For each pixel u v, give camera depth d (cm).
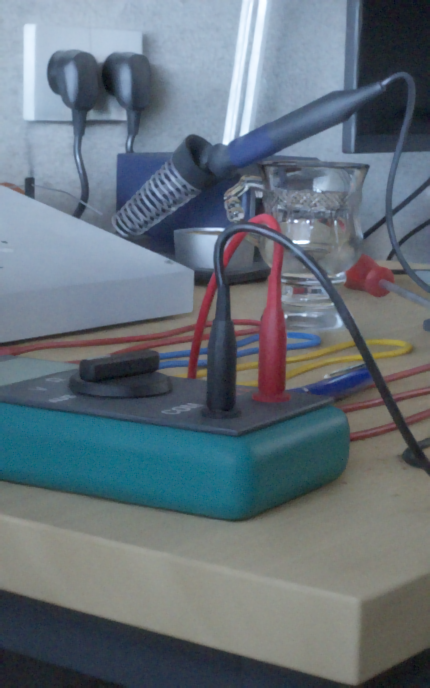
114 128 145.1
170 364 80.8
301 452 55.8
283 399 58.2
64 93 134.9
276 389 58.2
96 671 56.3
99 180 144.3
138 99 141.2
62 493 57.3
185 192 129.4
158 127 150.1
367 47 145.0
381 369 83.9
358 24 143.6
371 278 110.9
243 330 93.9
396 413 54.3
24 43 134.6
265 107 163.4
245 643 48.7
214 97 156.5
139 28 146.3
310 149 170.9
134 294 95.8
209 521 54.1
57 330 90.7
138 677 55.2
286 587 47.6
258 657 48.5
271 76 163.7
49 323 90.1
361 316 103.0
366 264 112.5
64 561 52.8
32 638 57.9
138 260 99.1
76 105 135.2
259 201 126.3
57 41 136.2
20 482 57.9
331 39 171.7
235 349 55.1
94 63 136.0
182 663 53.9
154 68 148.7
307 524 54.0
